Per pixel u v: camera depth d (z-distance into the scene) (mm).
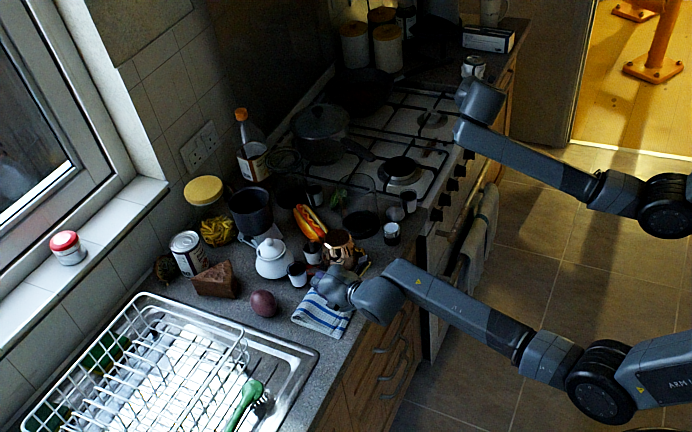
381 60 2151
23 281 1389
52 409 1257
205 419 1288
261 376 1345
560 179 1264
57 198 1435
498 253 2703
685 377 864
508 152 1274
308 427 1241
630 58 3665
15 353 1310
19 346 1314
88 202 1504
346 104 2053
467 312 1138
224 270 1491
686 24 3842
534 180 3014
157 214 1596
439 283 1185
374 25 2209
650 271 2536
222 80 1709
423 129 1976
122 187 1592
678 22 3871
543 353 1044
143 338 1432
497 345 1118
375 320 1212
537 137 3192
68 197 1462
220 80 1701
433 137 1939
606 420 992
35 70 1313
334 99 2084
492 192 2192
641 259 2586
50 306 1370
